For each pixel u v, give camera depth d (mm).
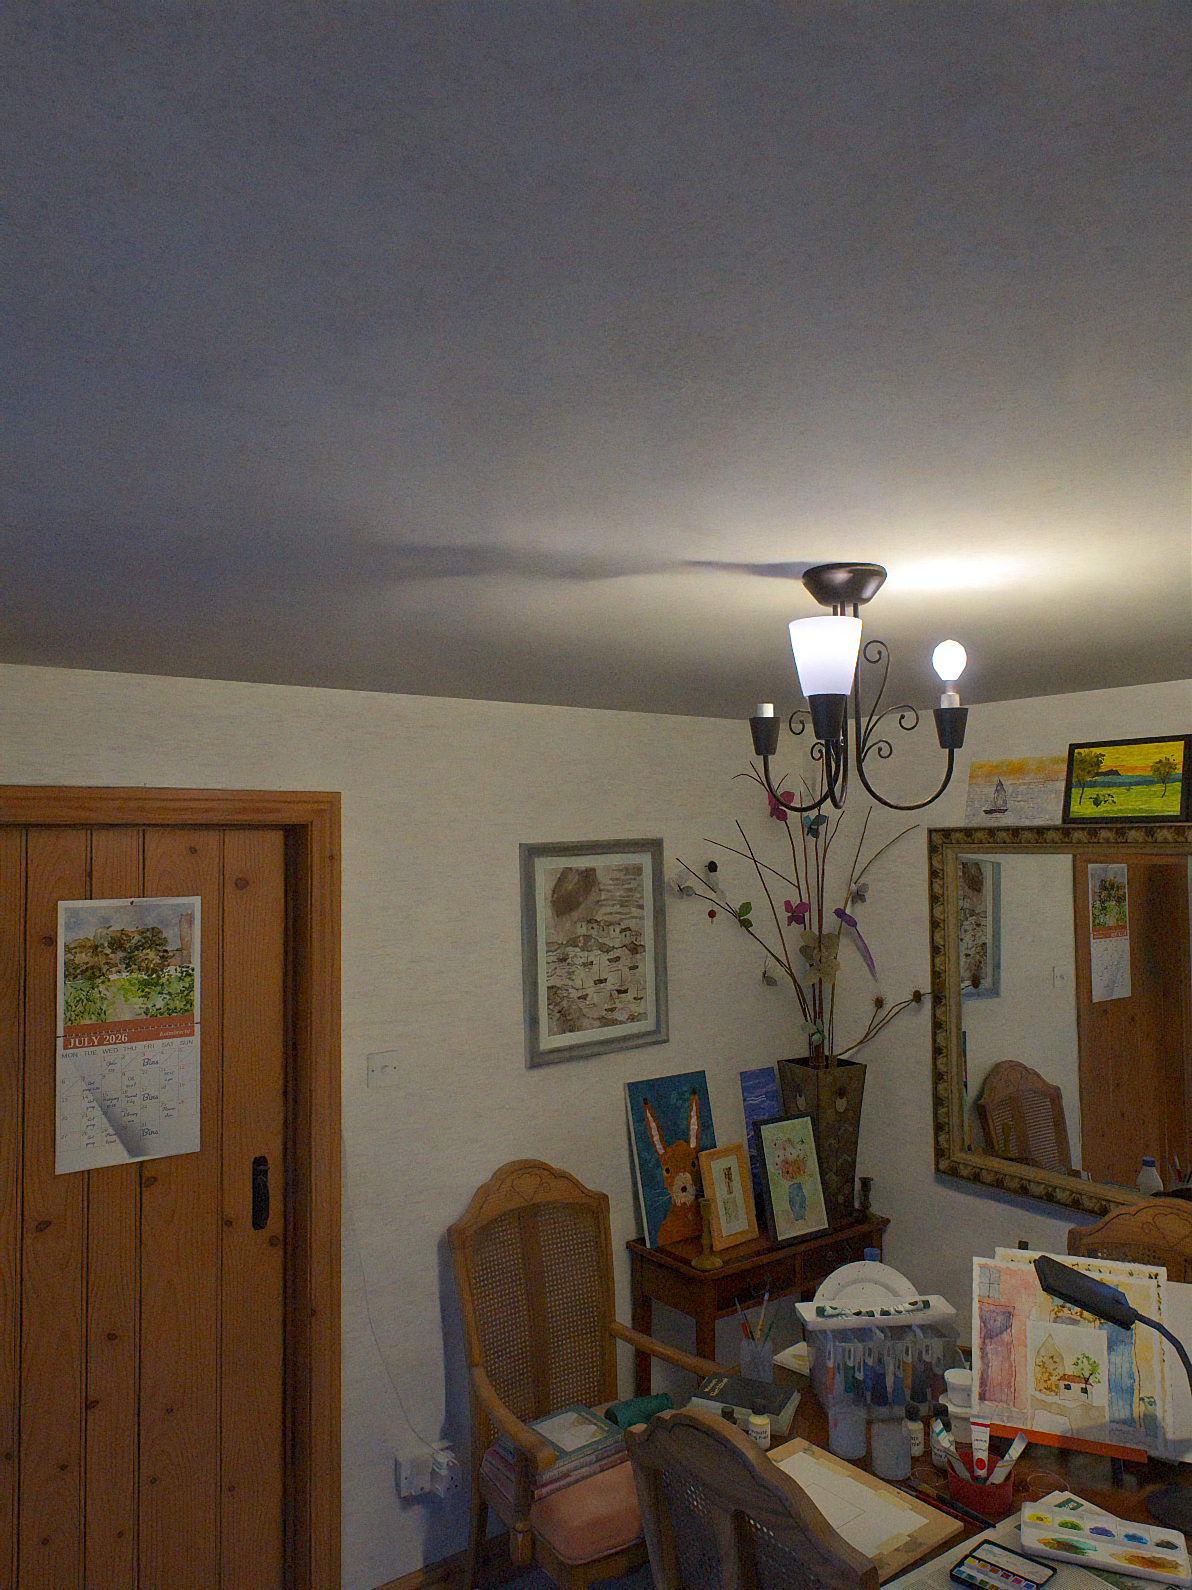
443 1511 2941
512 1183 3042
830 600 1634
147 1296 2638
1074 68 576
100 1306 2578
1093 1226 2824
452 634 2122
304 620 1977
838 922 3698
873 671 2637
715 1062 3552
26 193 677
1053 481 1243
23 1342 2483
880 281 794
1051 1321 2301
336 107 601
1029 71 578
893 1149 3506
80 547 1481
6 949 2494
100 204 690
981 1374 2305
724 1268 3082
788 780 3792
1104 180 674
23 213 699
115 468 1172
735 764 3652
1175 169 663
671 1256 3173
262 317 839
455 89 587
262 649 2267
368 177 664
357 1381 2817
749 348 900
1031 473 1215
